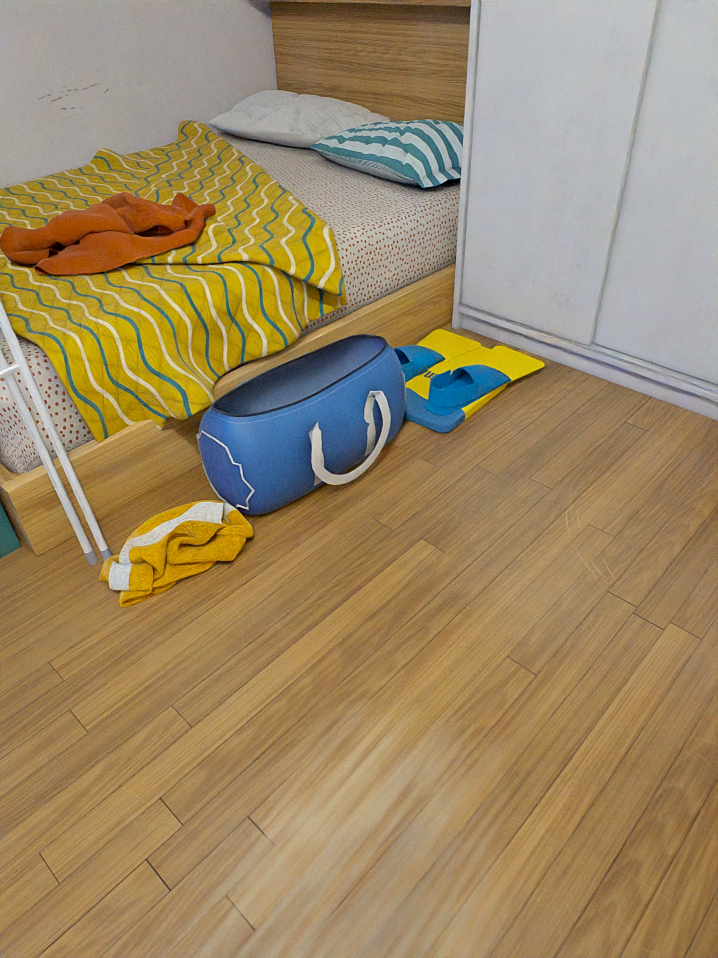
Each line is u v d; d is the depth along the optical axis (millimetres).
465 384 1725
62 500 1227
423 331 1994
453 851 881
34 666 1131
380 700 1061
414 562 1293
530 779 954
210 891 852
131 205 1545
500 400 1728
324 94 2681
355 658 1125
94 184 2064
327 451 1380
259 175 1951
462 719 1031
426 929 812
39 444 1164
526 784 948
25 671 1124
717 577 1237
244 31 2655
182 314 1382
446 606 1206
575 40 1428
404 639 1152
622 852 872
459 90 2272
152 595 1242
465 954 790
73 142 2365
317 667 1113
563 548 1309
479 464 1523
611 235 1585
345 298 1606
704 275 1504
